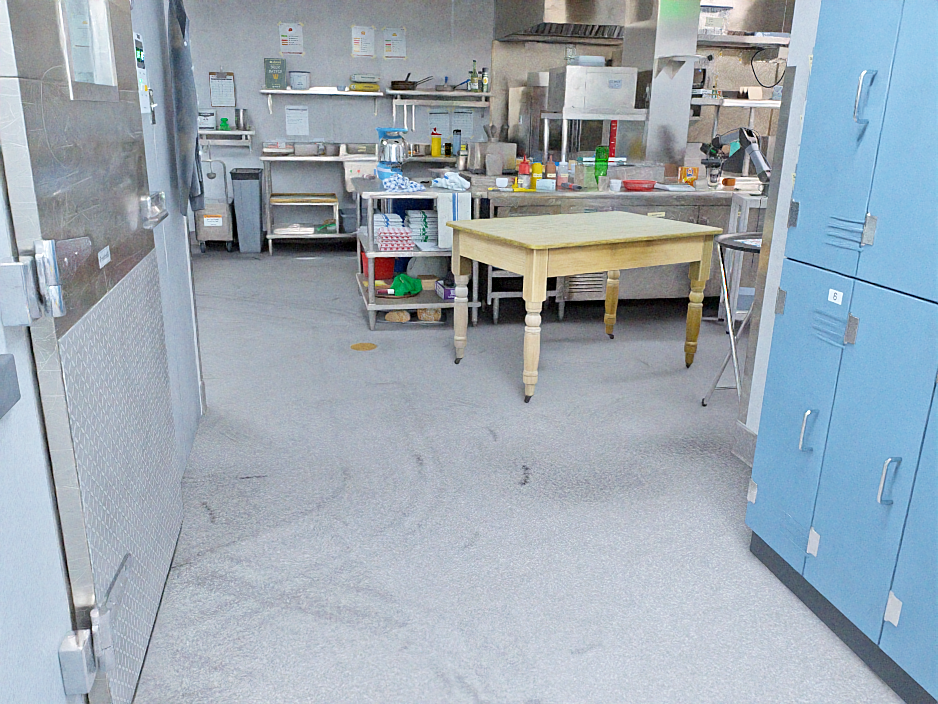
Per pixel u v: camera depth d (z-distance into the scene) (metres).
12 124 1.238
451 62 7.726
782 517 2.205
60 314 1.305
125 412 1.815
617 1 6.210
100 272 1.660
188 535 2.472
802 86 2.649
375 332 4.785
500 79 7.873
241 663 1.906
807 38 2.612
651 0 5.148
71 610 1.507
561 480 2.894
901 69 1.700
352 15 7.413
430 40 7.625
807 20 2.608
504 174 5.374
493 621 2.082
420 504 2.696
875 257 1.802
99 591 1.535
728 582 2.278
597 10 6.200
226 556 2.360
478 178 5.121
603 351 4.490
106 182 1.746
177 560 2.334
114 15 1.897
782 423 2.187
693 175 5.259
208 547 2.407
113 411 1.705
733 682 1.875
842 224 1.908
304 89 7.310
